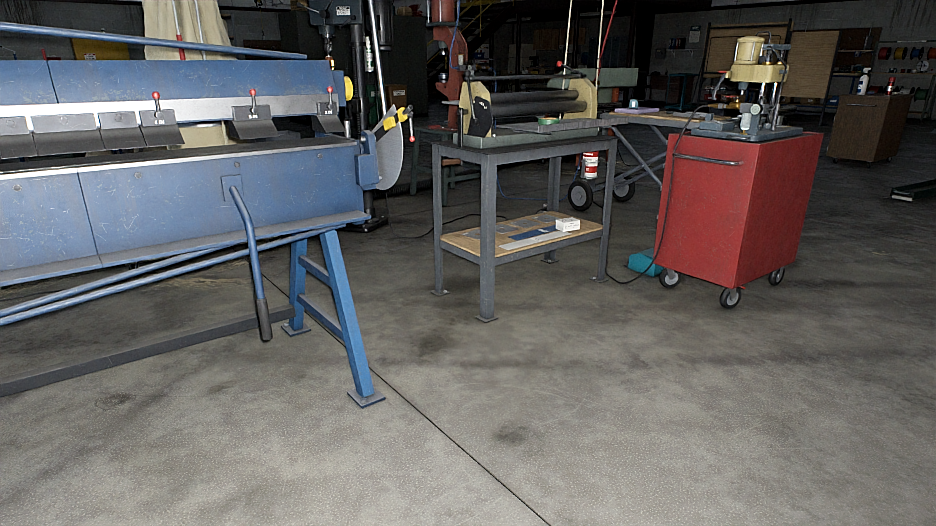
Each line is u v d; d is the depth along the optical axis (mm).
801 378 2214
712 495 1620
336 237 2029
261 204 1824
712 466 1736
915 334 2569
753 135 2537
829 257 3562
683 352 2408
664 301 2914
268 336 1787
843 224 4272
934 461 1759
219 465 1737
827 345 2469
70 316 2735
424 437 1866
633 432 1893
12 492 1628
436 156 2730
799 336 2549
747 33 11399
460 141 2559
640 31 16000
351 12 3597
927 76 11583
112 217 1577
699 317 2734
